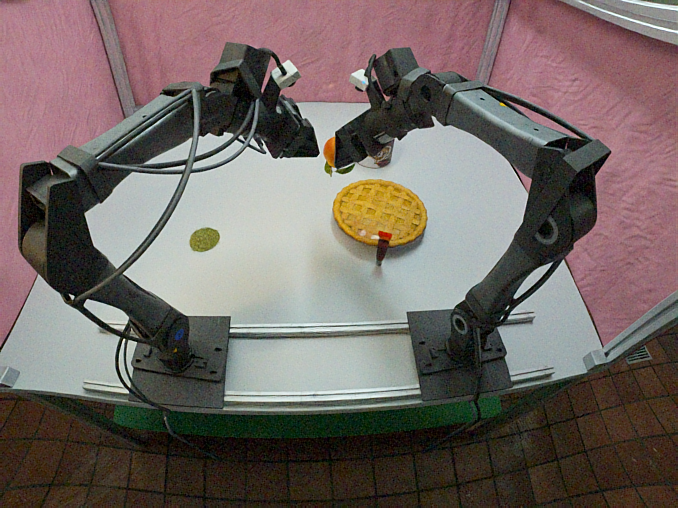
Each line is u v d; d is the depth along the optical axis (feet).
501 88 3.789
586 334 2.379
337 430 3.609
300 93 4.253
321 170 3.444
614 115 2.123
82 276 1.066
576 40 2.392
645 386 4.600
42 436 3.728
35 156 2.398
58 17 2.498
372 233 2.768
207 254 2.717
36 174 0.949
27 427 3.776
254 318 2.388
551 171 1.091
